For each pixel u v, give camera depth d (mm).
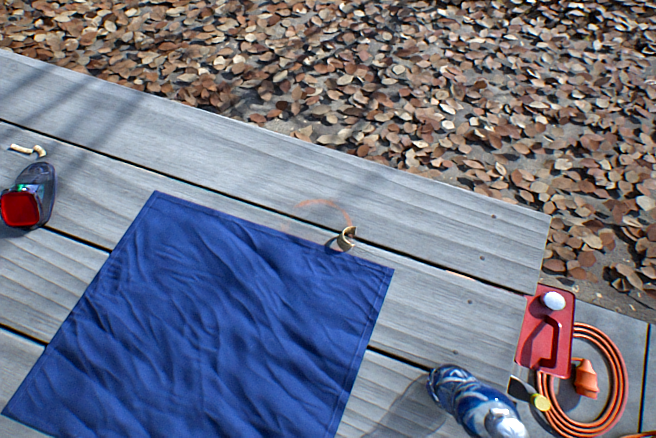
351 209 464
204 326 406
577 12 1899
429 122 1433
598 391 982
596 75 1694
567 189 1324
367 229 454
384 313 414
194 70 1548
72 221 456
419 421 372
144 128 511
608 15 1902
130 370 388
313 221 458
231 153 496
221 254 439
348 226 454
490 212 463
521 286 426
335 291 422
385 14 1845
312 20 1794
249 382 383
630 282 1150
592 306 1107
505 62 1742
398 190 475
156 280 426
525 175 1345
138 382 384
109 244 444
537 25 1887
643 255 1219
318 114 1447
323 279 427
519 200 1310
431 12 1937
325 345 398
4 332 404
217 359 393
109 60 1560
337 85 1543
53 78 546
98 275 428
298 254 438
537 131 1479
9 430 367
